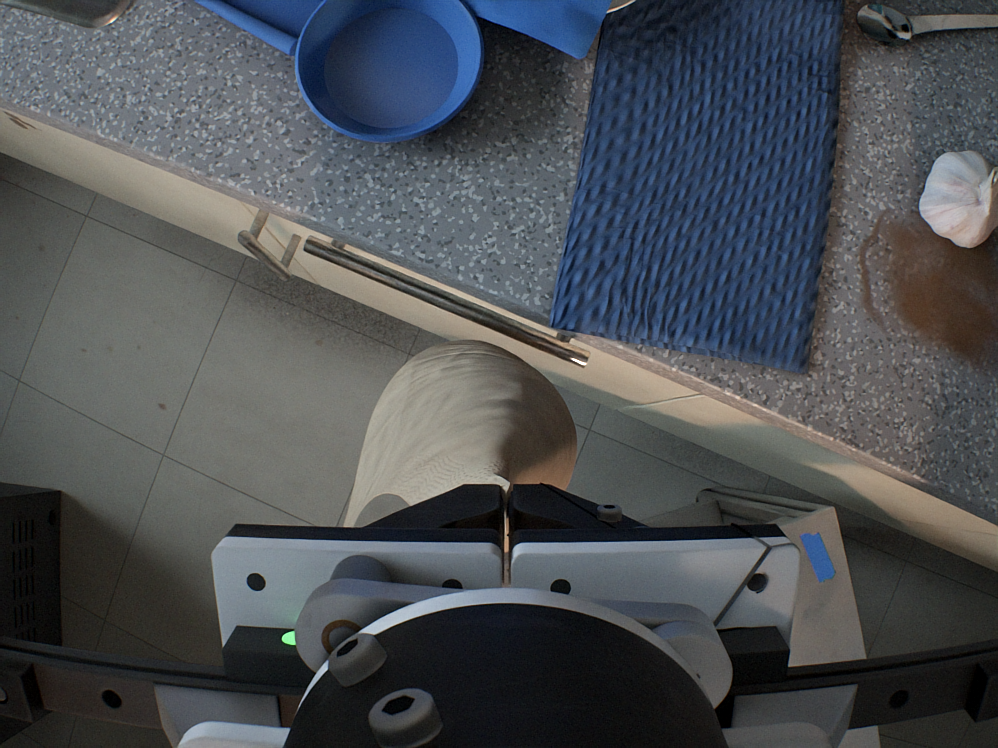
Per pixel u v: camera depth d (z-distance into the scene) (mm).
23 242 1357
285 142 461
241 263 1367
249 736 100
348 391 1357
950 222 439
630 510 1358
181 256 1364
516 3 445
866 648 1352
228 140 460
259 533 128
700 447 1369
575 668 82
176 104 461
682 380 477
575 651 85
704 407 835
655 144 465
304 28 443
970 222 433
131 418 1341
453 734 70
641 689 82
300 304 1365
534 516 172
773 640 119
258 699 115
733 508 1154
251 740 100
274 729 102
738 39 472
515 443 232
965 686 115
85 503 1327
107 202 1367
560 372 1048
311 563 123
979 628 1361
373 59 460
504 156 464
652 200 463
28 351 1342
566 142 466
